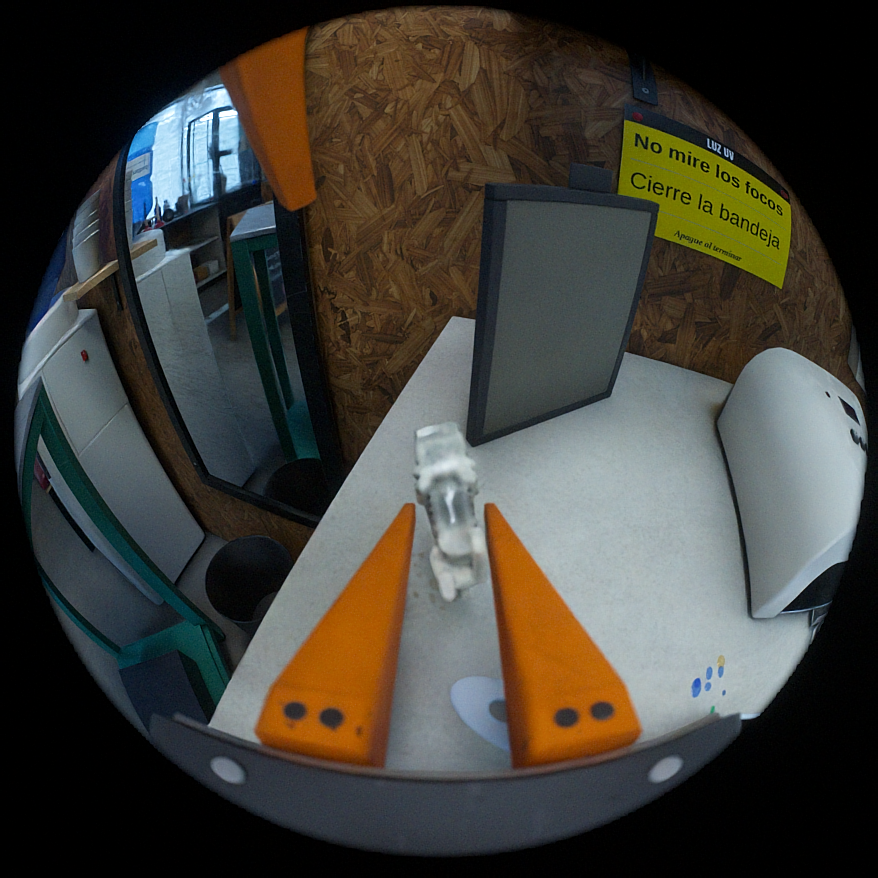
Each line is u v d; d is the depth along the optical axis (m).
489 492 0.246
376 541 0.218
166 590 0.695
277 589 1.064
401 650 0.171
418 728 0.141
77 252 0.396
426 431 0.150
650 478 0.255
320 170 0.351
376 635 0.076
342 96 0.285
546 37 0.188
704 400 0.329
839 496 0.117
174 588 0.734
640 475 0.257
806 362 0.211
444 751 0.133
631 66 0.178
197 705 0.574
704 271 0.302
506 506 0.238
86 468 0.654
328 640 0.073
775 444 0.191
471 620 0.184
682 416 0.308
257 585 1.011
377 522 0.227
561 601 0.087
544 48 0.202
